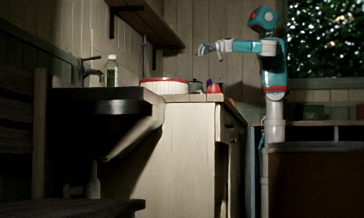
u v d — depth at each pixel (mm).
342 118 4182
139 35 3737
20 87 1900
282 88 3265
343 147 2089
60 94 2289
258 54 3307
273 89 3270
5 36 1951
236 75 4332
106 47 3006
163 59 4433
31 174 2141
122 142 2338
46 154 2275
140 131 2420
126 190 2704
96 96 2265
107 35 3067
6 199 1949
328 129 4056
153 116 2403
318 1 5340
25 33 2086
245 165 4265
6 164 1951
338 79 4286
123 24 3369
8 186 1964
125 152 2512
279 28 4307
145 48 3749
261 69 3302
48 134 2296
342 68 5171
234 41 3042
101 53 2924
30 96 1977
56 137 2306
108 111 2254
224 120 2872
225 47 3068
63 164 2356
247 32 4347
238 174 3669
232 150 3276
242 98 4312
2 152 1777
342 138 4170
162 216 2667
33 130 1985
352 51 5080
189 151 2672
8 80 1818
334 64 5093
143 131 2459
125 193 2704
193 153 2669
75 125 2283
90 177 2431
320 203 2082
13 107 1849
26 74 1944
